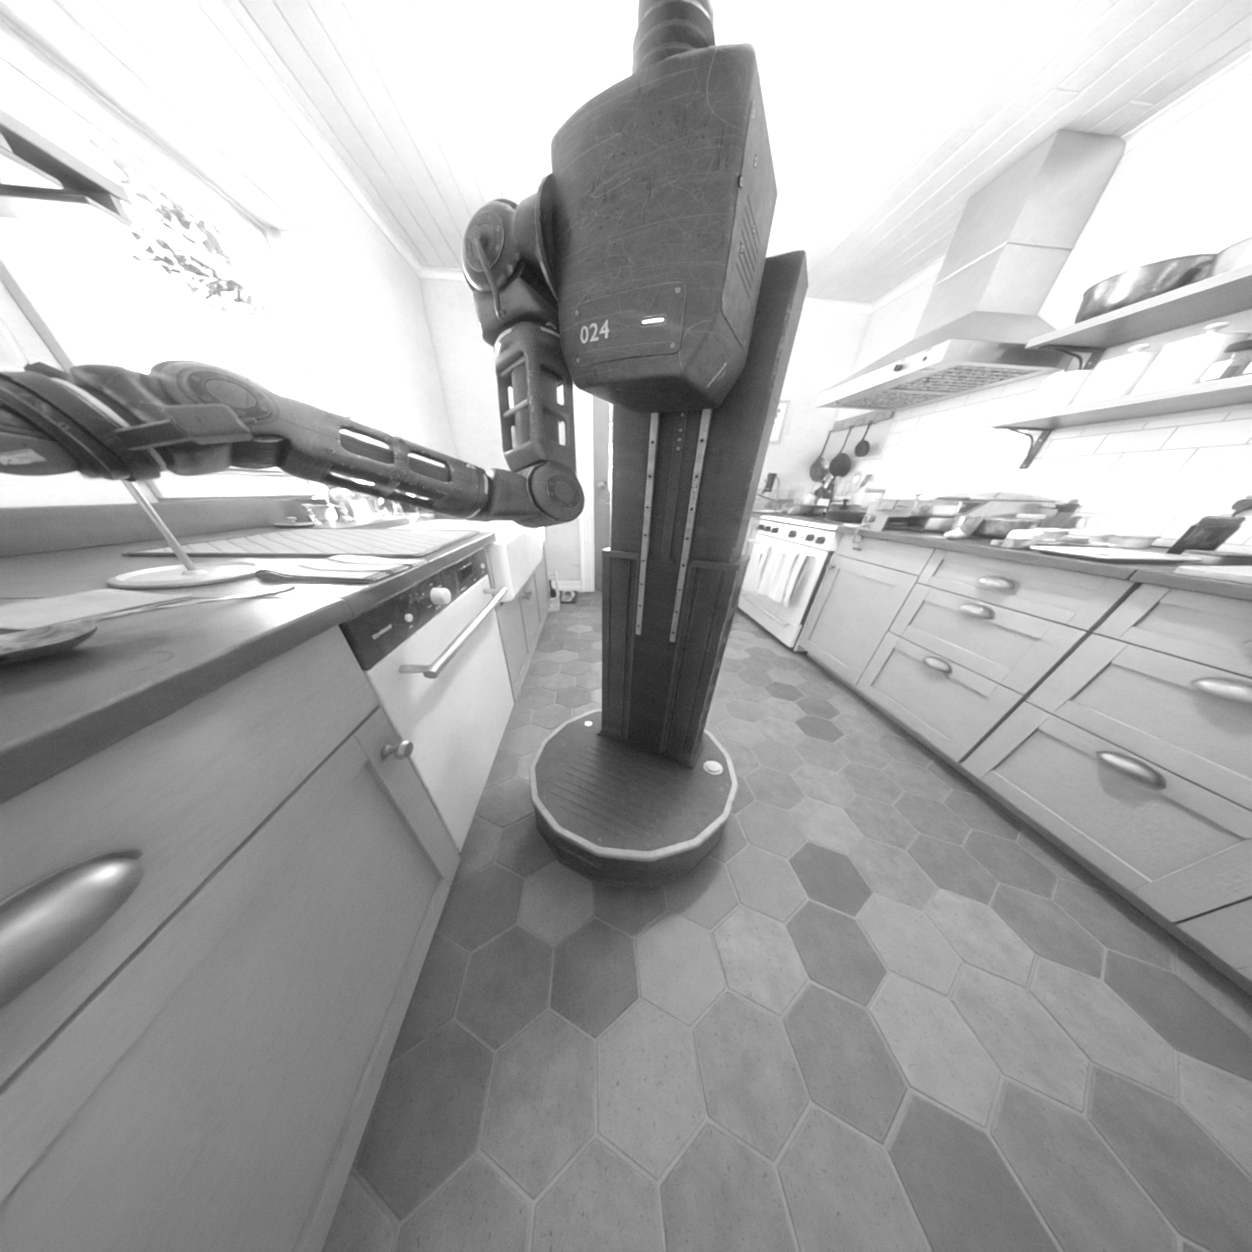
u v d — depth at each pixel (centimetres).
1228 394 83.1
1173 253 101.3
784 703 148.2
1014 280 125.7
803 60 91.4
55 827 18.7
